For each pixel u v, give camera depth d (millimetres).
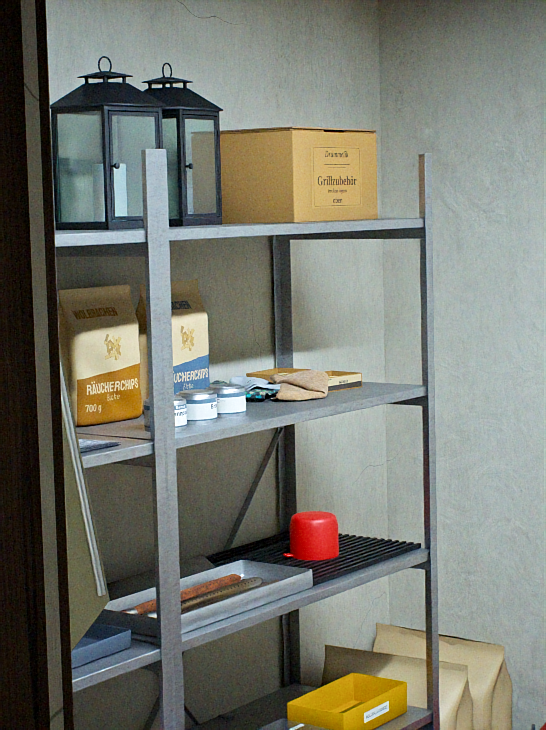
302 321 4226
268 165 3583
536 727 4382
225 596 3453
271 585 3439
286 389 3719
